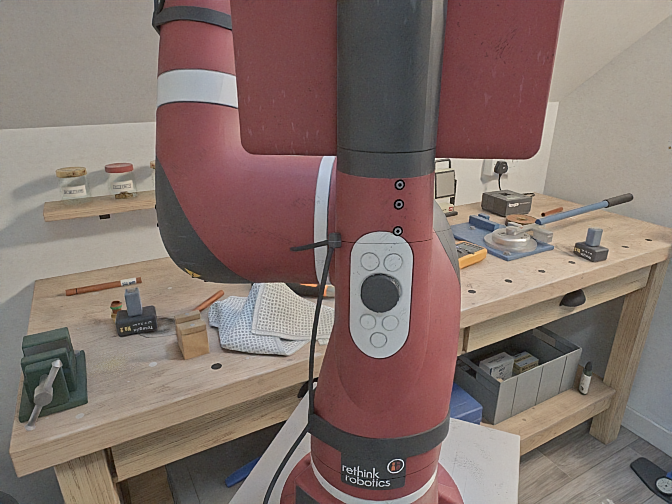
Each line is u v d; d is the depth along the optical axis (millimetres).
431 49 316
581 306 1327
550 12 338
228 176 437
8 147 1013
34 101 949
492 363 1644
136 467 789
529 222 1469
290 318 891
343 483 429
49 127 1037
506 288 1081
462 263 1160
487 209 1659
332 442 423
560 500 1507
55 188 1082
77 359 797
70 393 714
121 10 810
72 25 808
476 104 365
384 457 406
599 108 1682
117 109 1052
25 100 939
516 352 1855
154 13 461
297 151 397
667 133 1501
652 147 1549
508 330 1190
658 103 1509
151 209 1203
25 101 941
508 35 345
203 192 433
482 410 1515
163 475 1301
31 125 1013
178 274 1153
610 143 1670
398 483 420
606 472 1611
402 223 352
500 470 572
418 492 439
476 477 562
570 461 1656
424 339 397
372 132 330
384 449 405
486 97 362
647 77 1524
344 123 344
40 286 1090
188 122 443
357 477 418
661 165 1534
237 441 1273
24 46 818
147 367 795
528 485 1561
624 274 1387
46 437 645
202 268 456
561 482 1572
